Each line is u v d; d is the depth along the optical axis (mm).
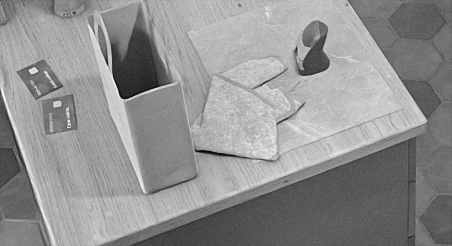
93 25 1985
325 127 2102
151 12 1932
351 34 2266
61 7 2286
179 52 2237
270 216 2121
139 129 1887
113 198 1997
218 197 1997
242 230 2111
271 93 2134
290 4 2326
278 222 2143
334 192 2160
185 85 2177
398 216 2302
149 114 1879
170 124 1914
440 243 3033
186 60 2222
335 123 2108
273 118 2097
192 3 2332
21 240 3049
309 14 2305
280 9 2316
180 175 2002
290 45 2246
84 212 1977
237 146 2051
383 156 2156
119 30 2014
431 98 3383
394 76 2189
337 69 2201
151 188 1988
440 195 3140
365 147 2082
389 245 2353
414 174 2241
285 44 2248
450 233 3053
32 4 2334
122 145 2078
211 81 2172
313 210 2166
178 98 1881
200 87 2174
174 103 1885
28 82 2185
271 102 2120
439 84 3421
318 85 2173
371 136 2088
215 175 2029
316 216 2182
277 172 2033
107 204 1988
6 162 3231
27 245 3038
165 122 1907
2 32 2279
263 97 2124
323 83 2177
